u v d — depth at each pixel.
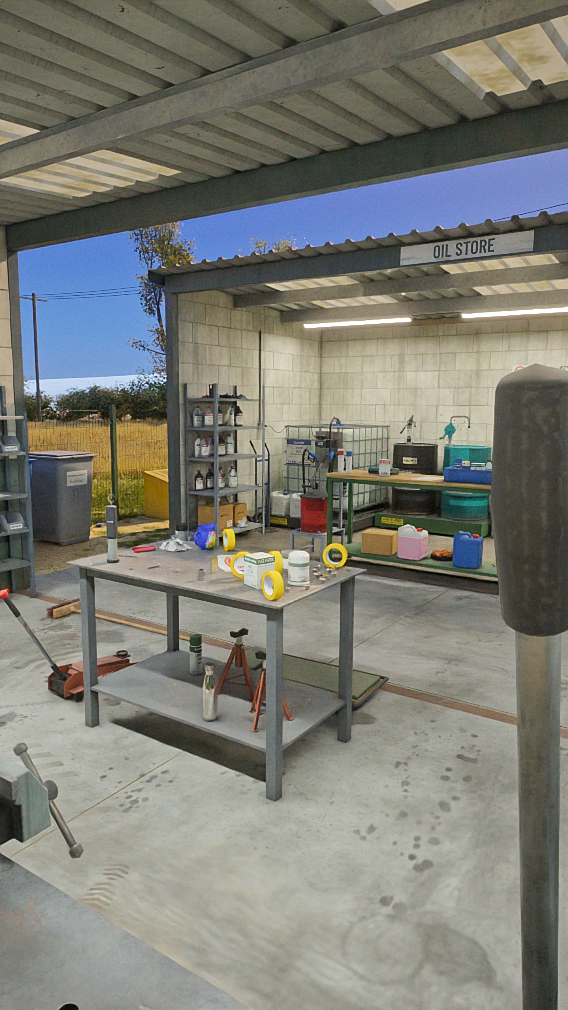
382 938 2.069
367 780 2.935
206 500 8.078
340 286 7.345
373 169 3.646
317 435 8.638
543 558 0.234
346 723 3.242
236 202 4.163
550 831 0.288
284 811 2.708
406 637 4.729
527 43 2.518
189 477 7.788
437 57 2.635
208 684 2.978
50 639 4.634
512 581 0.245
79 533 7.765
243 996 1.863
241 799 2.788
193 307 7.590
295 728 2.947
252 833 2.569
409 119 3.358
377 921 2.137
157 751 3.165
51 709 3.585
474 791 2.858
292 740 2.846
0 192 4.412
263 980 1.915
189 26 2.347
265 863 2.402
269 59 2.559
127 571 3.107
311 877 2.333
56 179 4.137
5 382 5.545
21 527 5.472
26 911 0.955
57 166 3.867
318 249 6.078
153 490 9.400
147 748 3.191
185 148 3.625
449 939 2.066
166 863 2.398
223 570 3.140
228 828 2.598
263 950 2.020
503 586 0.251
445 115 3.260
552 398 0.216
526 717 0.270
